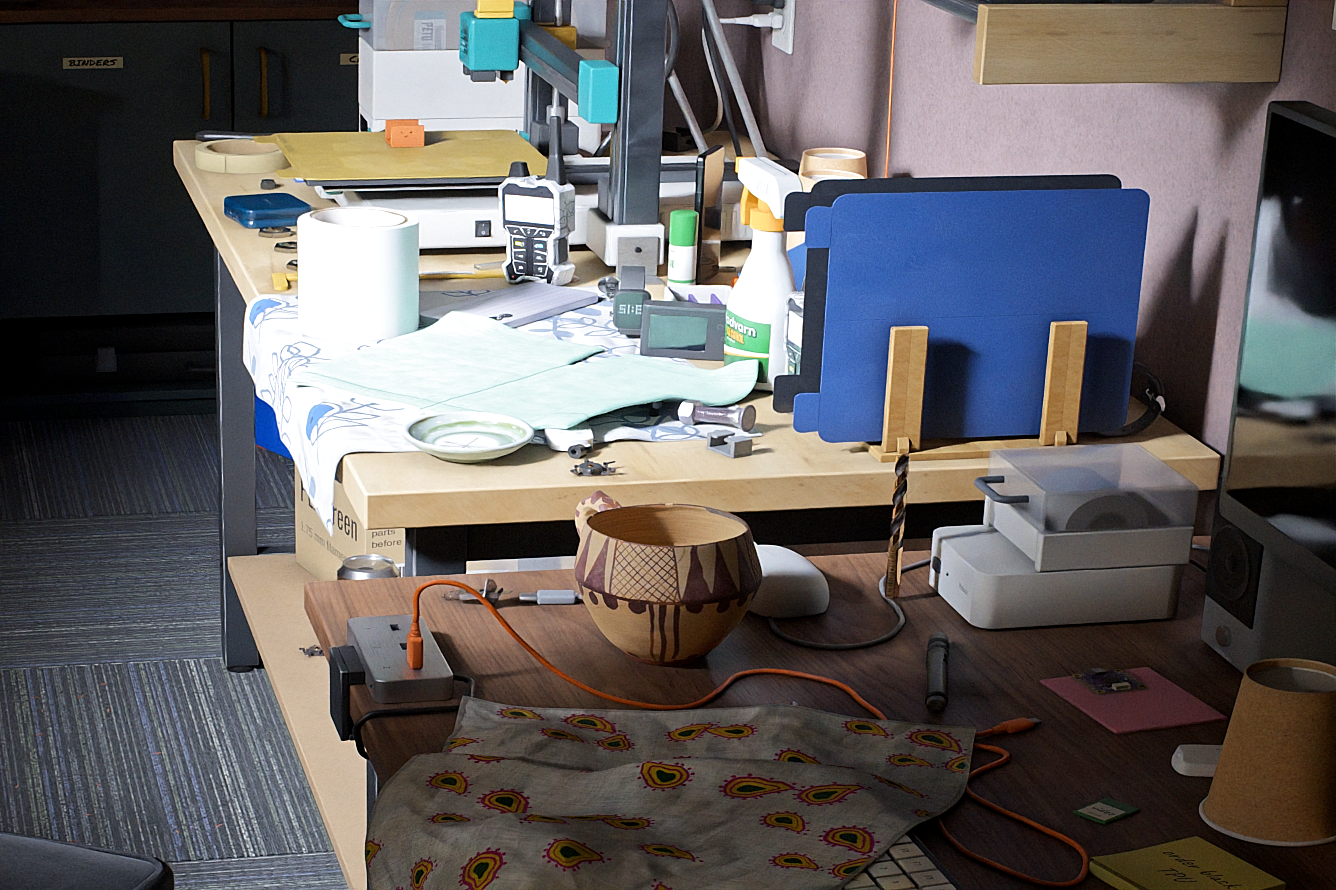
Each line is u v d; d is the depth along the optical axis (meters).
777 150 3.539
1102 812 1.802
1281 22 2.236
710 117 3.814
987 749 1.894
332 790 2.960
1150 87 2.489
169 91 4.527
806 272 2.323
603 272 2.902
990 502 2.177
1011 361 2.333
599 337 2.659
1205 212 2.401
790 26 3.439
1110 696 1.986
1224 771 1.781
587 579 1.993
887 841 1.702
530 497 2.240
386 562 3.326
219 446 3.589
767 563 2.135
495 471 2.269
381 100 3.328
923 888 1.646
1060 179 2.341
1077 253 2.309
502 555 2.292
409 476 2.251
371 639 2.010
